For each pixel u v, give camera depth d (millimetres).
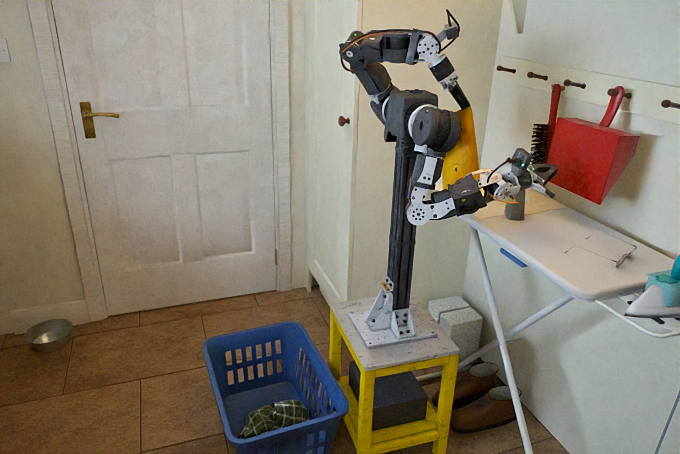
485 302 2261
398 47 1409
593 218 1641
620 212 1542
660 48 1366
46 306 2420
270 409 1963
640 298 1115
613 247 1397
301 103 2474
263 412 1910
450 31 1318
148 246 2491
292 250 2763
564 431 1879
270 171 2551
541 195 1756
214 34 2232
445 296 2396
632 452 1601
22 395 2055
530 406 2047
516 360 2099
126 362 2253
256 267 2728
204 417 1974
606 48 1525
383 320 1688
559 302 1535
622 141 1349
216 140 2404
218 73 2298
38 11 1974
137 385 2124
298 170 2600
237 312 2629
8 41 1991
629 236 1522
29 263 2330
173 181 2411
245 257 2685
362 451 1675
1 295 2342
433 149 1357
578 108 1649
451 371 1657
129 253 2478
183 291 2639
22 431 1889
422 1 1825
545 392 1953
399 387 1790
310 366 1975
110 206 2355
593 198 1428
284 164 2545
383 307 1669
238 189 2535
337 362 1929
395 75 1896
